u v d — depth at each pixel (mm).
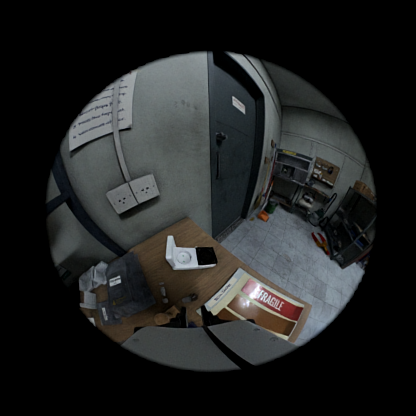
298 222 1303
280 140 1265
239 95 236
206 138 287
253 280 176
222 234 1235
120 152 115
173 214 376
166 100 93
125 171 155
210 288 173
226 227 1270
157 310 99
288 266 687
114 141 86
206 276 203
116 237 201
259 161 827
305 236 985
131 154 147
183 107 143
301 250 804
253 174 981
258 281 171
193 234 337
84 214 73
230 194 870
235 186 866
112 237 187
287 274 609
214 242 304
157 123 140
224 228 1229
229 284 177
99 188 111
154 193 244
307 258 664
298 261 689
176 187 324
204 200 485
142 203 249
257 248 997
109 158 101
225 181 701
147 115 101
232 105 292
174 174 289
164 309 107
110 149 90
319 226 1080
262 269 751
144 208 262
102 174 105
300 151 1038
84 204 78
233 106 302
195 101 142
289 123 781
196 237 324
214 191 503
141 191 208
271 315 75
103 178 112
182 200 377
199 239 316
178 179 312
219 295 153
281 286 518
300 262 665
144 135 140
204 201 489
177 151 246
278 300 105
